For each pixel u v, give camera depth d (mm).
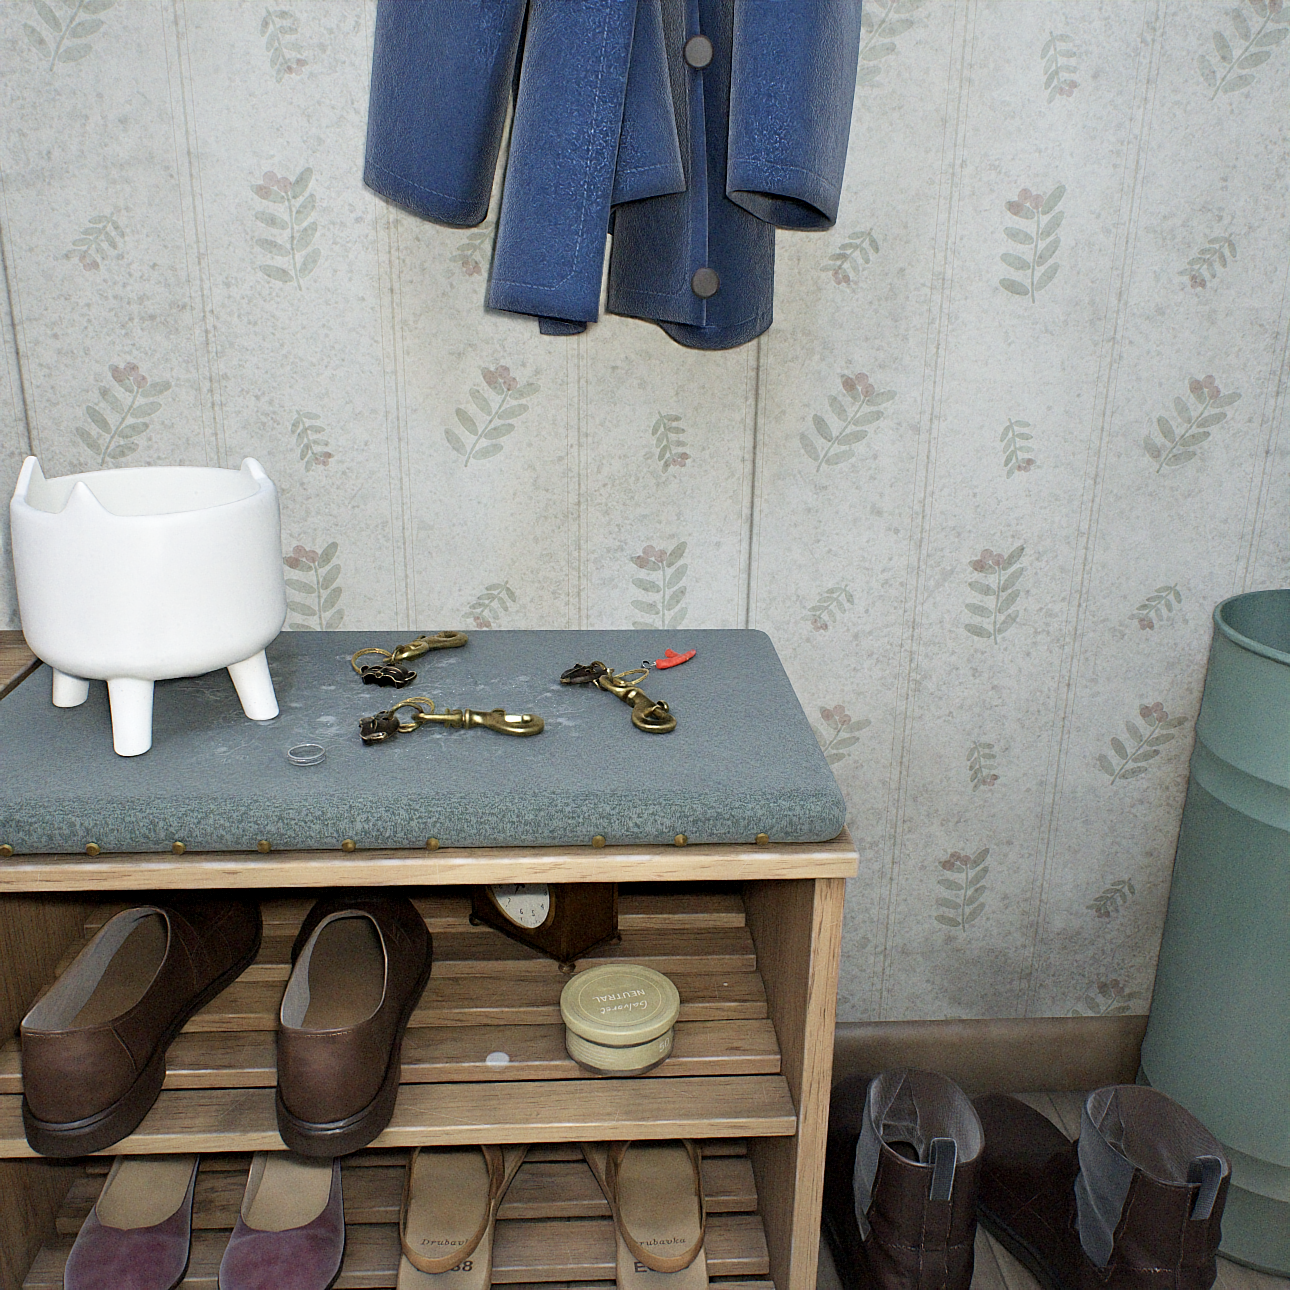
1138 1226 809
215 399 925
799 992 776
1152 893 1109
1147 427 972
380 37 775
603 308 920
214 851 697
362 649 877
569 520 970
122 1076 752
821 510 979
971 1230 833
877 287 926
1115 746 1060
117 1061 746
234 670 771
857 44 793
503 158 883
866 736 1044
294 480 948
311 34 851
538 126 726
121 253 889
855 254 918
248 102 862
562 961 923
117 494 812
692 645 933
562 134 719
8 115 856
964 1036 1133
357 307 910
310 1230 877
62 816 677
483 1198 925
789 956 811
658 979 861
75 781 702
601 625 999
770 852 705
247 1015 877
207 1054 835
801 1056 770
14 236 881
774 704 825
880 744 1047
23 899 875
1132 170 910
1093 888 1104
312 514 957
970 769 1059
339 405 932
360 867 690
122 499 815
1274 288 943
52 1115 730
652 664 882
